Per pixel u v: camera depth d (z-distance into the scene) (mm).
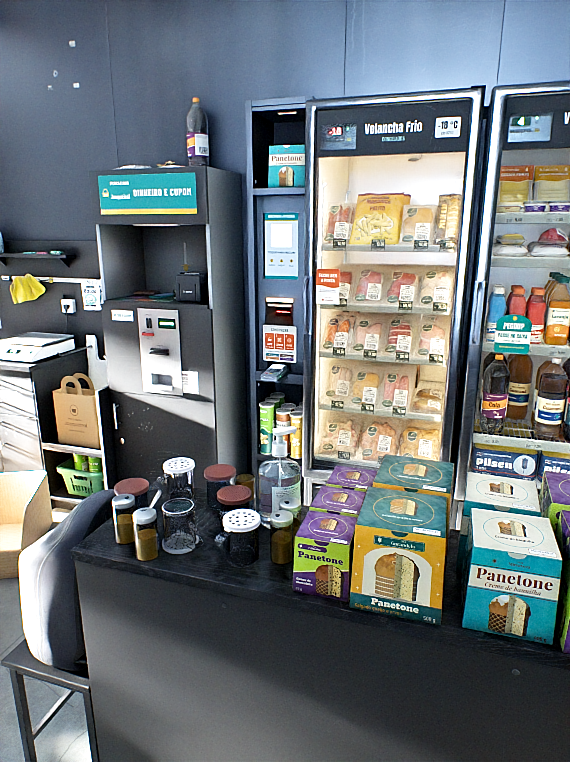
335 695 1067
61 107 2889
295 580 1045
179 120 2706
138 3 2617
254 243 2450
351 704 1060
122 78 2741
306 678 1079
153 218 2451
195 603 1118
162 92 2696
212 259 2453
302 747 1131
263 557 1160
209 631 1127
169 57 2639
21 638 2101
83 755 1636
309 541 1015
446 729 1006
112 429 2858
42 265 3173
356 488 1212
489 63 2232
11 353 2886
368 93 2404
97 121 2846
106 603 1201
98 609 1214
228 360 2722
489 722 973
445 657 966
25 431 2941
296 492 1245
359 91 2414
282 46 2465
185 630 1147
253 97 2564
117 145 2846
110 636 1225
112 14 2671
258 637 1090
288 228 2423
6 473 2826
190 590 1113
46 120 2938
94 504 1334
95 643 1247
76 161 2946
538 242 2078
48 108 2915
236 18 2495
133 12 2636
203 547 1197
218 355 2603
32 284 3200
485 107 2301
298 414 2630
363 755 1085
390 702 1030
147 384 2695
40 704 1811
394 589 971
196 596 1113
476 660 948
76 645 1349
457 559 1105
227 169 2695
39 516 2714
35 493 2659
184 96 2666
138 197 2447
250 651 1106
